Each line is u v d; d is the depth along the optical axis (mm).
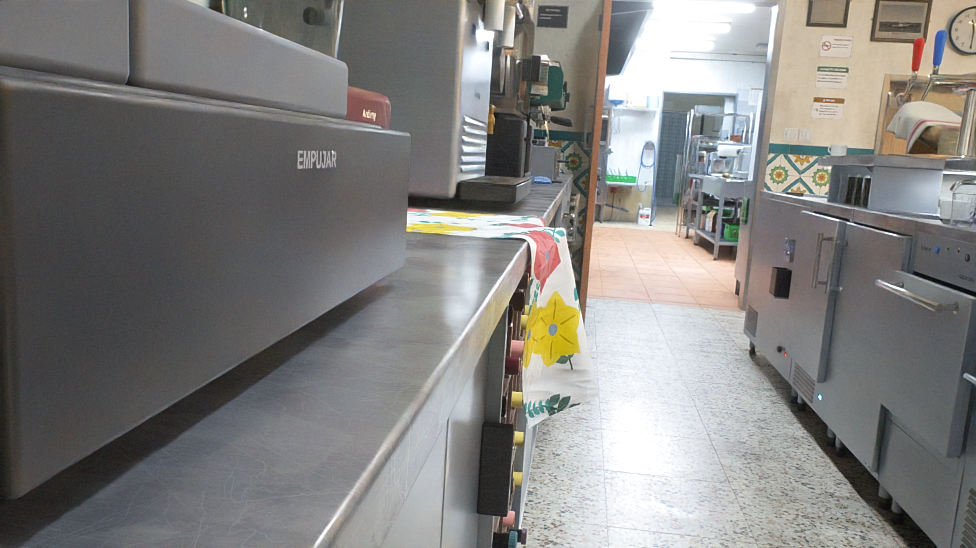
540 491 2397
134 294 220
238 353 293
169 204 235
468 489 905
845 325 2711
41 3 234
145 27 290
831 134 5371
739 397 3508
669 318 5178
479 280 615
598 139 4380
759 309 4059
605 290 6112
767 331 3857
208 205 260
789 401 3497
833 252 2765
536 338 998
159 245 231
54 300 187
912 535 2269
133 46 287
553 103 3721
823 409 2869
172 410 287
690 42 11455
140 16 287
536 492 2388
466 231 962
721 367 4008
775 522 2292
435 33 1267
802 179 5437
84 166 194
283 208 325
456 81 1276
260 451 254
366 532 241
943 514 1968
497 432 998
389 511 271
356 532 228
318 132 360
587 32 5456
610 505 2333
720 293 6323
